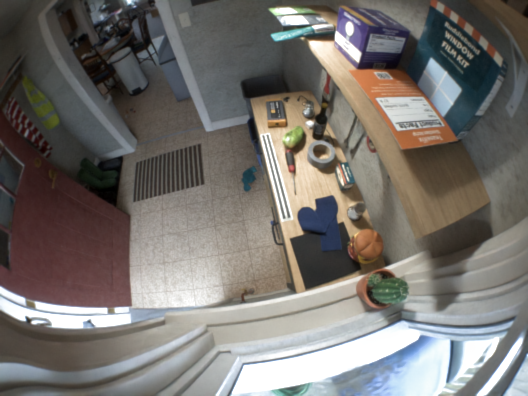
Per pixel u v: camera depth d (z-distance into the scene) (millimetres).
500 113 172
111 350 157
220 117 2046
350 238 723
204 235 1681
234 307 435
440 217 241
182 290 1488
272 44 1416
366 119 325
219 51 1392
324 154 886
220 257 1595
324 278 666
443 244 393
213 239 1662
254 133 1829
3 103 474
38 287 575
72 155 1627
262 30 1292
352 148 825
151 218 1773
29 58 603
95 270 1140
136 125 2339
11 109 612
